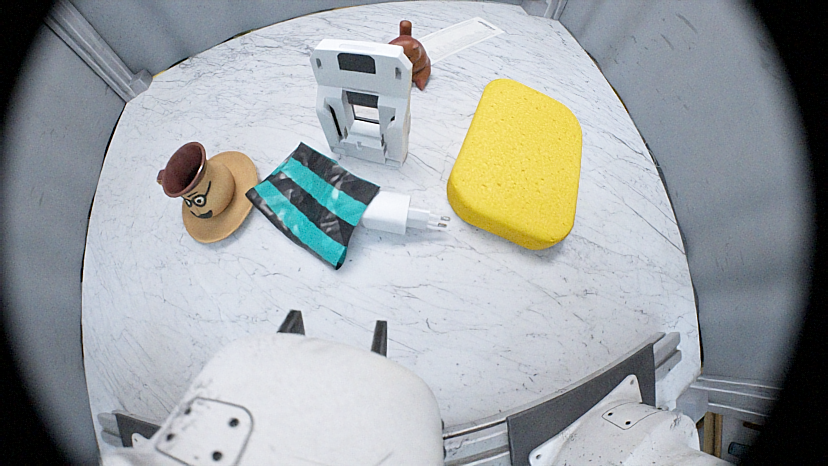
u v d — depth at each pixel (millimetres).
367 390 52
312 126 295
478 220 239
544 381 213
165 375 200
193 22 297
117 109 318
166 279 236
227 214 256
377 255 251
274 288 239
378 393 52
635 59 270
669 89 226
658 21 192
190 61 358
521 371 217
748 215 144
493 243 255
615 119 317
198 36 329
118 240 247
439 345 226
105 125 293
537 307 236
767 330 106
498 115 256
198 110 312
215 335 221
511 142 246
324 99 211
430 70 305
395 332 230
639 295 236
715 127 173
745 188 142
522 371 217
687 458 61
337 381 51
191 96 324
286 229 243
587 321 230
